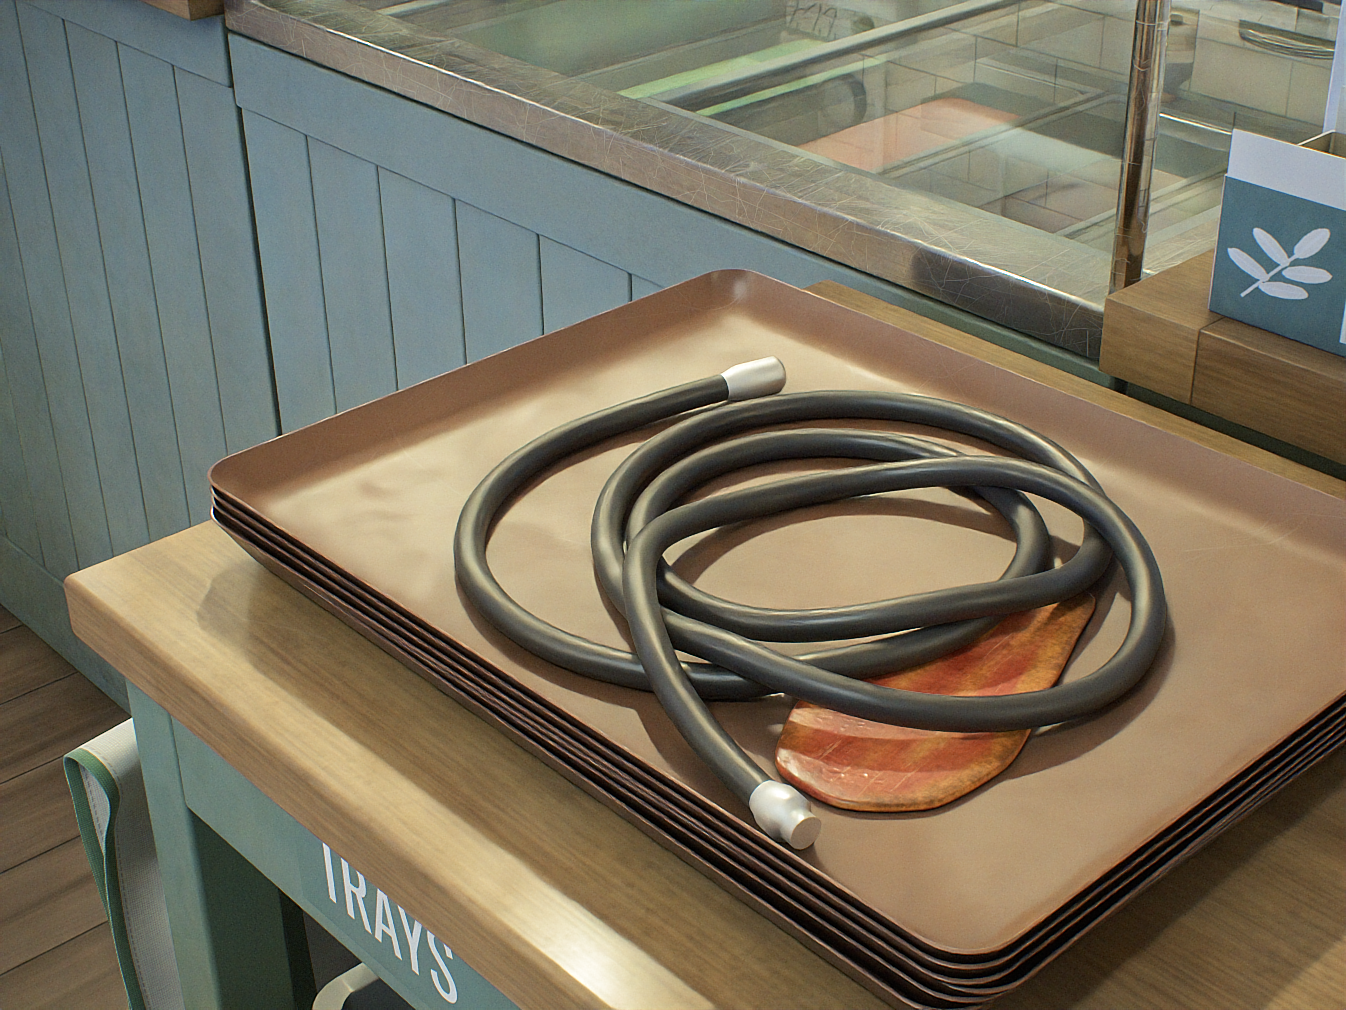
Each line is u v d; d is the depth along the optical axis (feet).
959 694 2.294
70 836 6.830
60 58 5.984
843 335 3.114
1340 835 2.205
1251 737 2.233
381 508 2.721
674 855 2.194
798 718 2.257
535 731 2.257
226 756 2.501
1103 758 2.204
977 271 3.470
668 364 3.102
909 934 1.875
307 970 3.424
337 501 2.740
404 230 4.857
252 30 5.051
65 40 5.920
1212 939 2.063
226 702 2.465
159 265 5.957
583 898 2.135
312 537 2.655
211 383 5.965
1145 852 1.990
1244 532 2.624
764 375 2.963
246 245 5.499
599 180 4.187
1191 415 3.226
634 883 2.155
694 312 3.220
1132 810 2.124
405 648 2.421
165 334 6.091
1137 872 1.991
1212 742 2.226
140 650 2.600
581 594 2.520
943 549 2.601
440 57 4.573
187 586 2.703
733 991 2.008
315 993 3.456
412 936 2.380
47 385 6.964
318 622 2.619
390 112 4.701
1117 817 2.114
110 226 6.124
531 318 4.575
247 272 5.549
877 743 2.215
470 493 2.753
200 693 2.497
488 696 2.301
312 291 5.307
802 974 2.028
